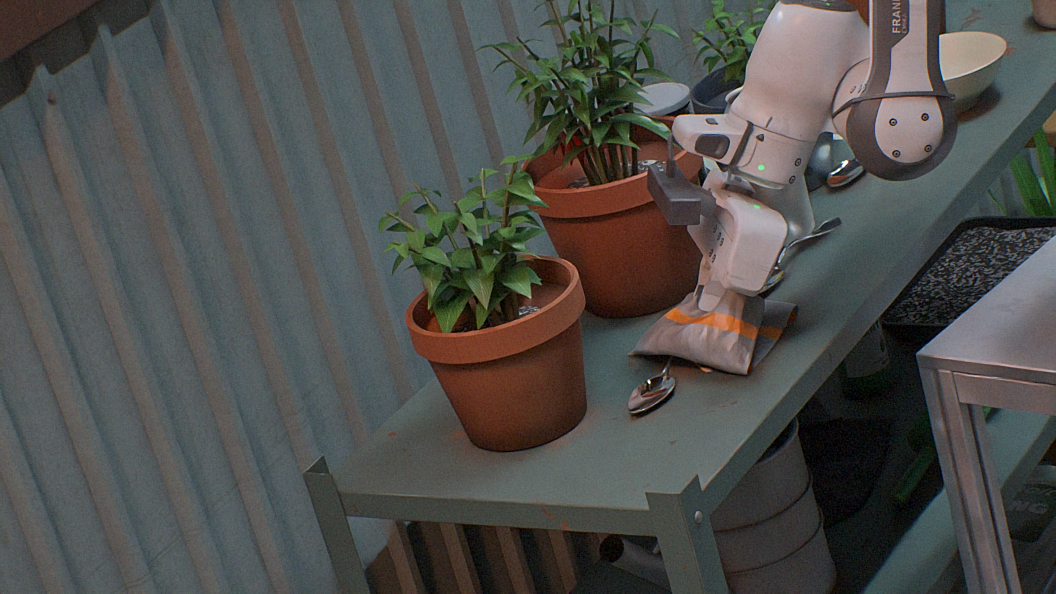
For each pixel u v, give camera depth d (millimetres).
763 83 2454
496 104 2889
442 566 2829
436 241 2477
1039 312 2674
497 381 2435
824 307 2600
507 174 2464
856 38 2461
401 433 2584
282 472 2599
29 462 2304
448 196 2834
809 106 2457
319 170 2646
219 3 2507
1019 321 2667
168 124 2454
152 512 2439
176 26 2445
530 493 2397
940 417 2680
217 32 2512
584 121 2594
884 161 2395
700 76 3272
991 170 2844
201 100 2475
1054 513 3314
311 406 2637
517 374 2432
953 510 2730
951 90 2933
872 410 3116
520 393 2444
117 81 2378
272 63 2582
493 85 2905
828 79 2452
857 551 2827
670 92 2933
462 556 2842
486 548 2899
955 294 3275
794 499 2700
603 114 2628
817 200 2855
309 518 2636
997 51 2994
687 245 2679
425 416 2606
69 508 2347
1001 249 3364
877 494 2929
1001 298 2726
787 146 2462
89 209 2348
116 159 2395
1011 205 4093
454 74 2842
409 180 2754
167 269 2451
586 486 2381
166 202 2435
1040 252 2803
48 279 2322
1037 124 2951
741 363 2498
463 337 2408
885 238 2716
